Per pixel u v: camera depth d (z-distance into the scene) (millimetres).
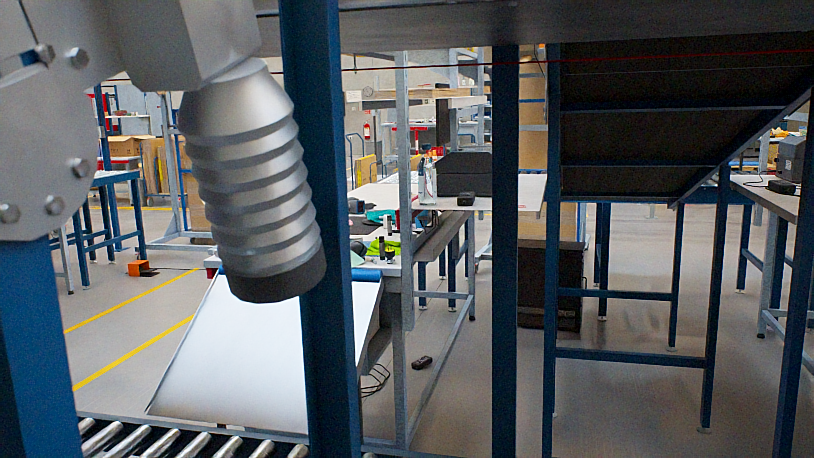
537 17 842
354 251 2188
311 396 788
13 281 426
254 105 551
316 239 650
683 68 1588
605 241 3871
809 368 2883
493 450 1576
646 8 783
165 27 496
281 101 573
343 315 740
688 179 2977
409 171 2047
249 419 1780
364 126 15483
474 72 3803
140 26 501
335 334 782
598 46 1479
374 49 1321
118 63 515
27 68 429
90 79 486
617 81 1707
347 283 747
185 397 1870
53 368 462
